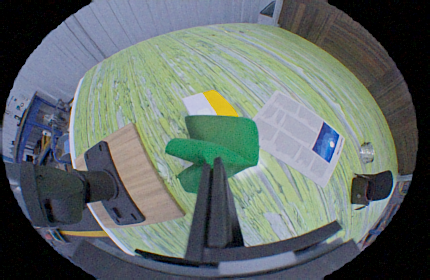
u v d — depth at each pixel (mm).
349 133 188
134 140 190
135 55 303
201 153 88
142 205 159
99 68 312
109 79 272
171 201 161
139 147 187
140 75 259
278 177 177
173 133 207
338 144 183
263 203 166
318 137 191
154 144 203
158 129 210
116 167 178
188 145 102
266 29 358
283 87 226
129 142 190
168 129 209
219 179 63
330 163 174
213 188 56
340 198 147
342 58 253
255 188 175
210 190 64
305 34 311
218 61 256
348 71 266
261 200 168
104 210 153
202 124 116
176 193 178
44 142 852
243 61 254
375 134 177
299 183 171
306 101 215
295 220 149
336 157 176
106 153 176
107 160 172
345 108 207
